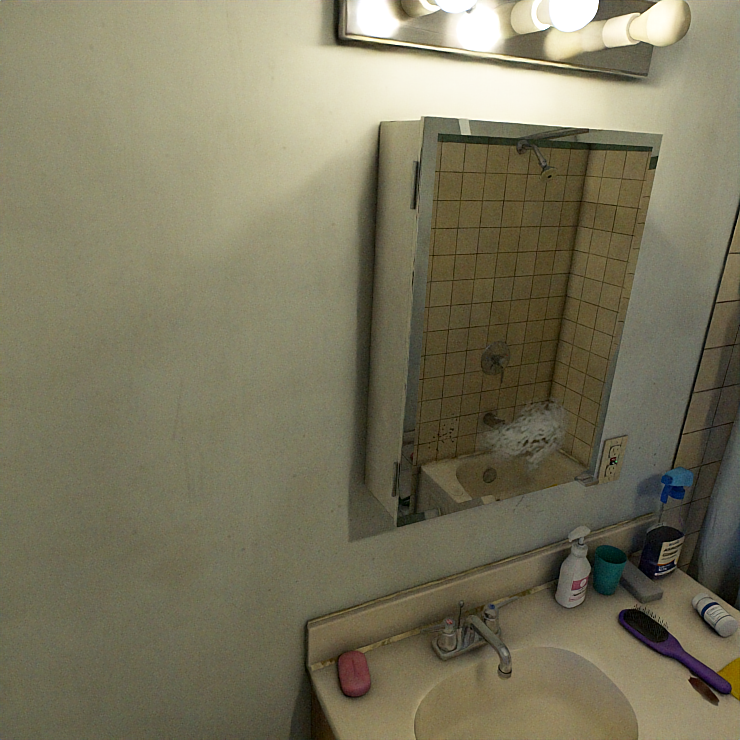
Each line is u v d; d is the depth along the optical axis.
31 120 0.661
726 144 1.160
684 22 0.818
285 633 1.085
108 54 0.671
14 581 0.830
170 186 0.746
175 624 0.973
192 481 0.898
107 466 0.833
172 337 0.811
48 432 0.782
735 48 1.085
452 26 0.808
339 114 0.809
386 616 1.160
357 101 0.814
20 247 0.697
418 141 0.750
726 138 1.154
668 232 1.172
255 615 1.040
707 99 1.098
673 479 1.301
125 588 0.910
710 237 1.232
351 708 1.039
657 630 1.213
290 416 0.935
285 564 1.031
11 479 0.781
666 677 1.131
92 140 0.693
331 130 0.811
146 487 0.869
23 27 0.631
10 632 0.852
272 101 0.765
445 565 1.215
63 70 0.658
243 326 0.851
